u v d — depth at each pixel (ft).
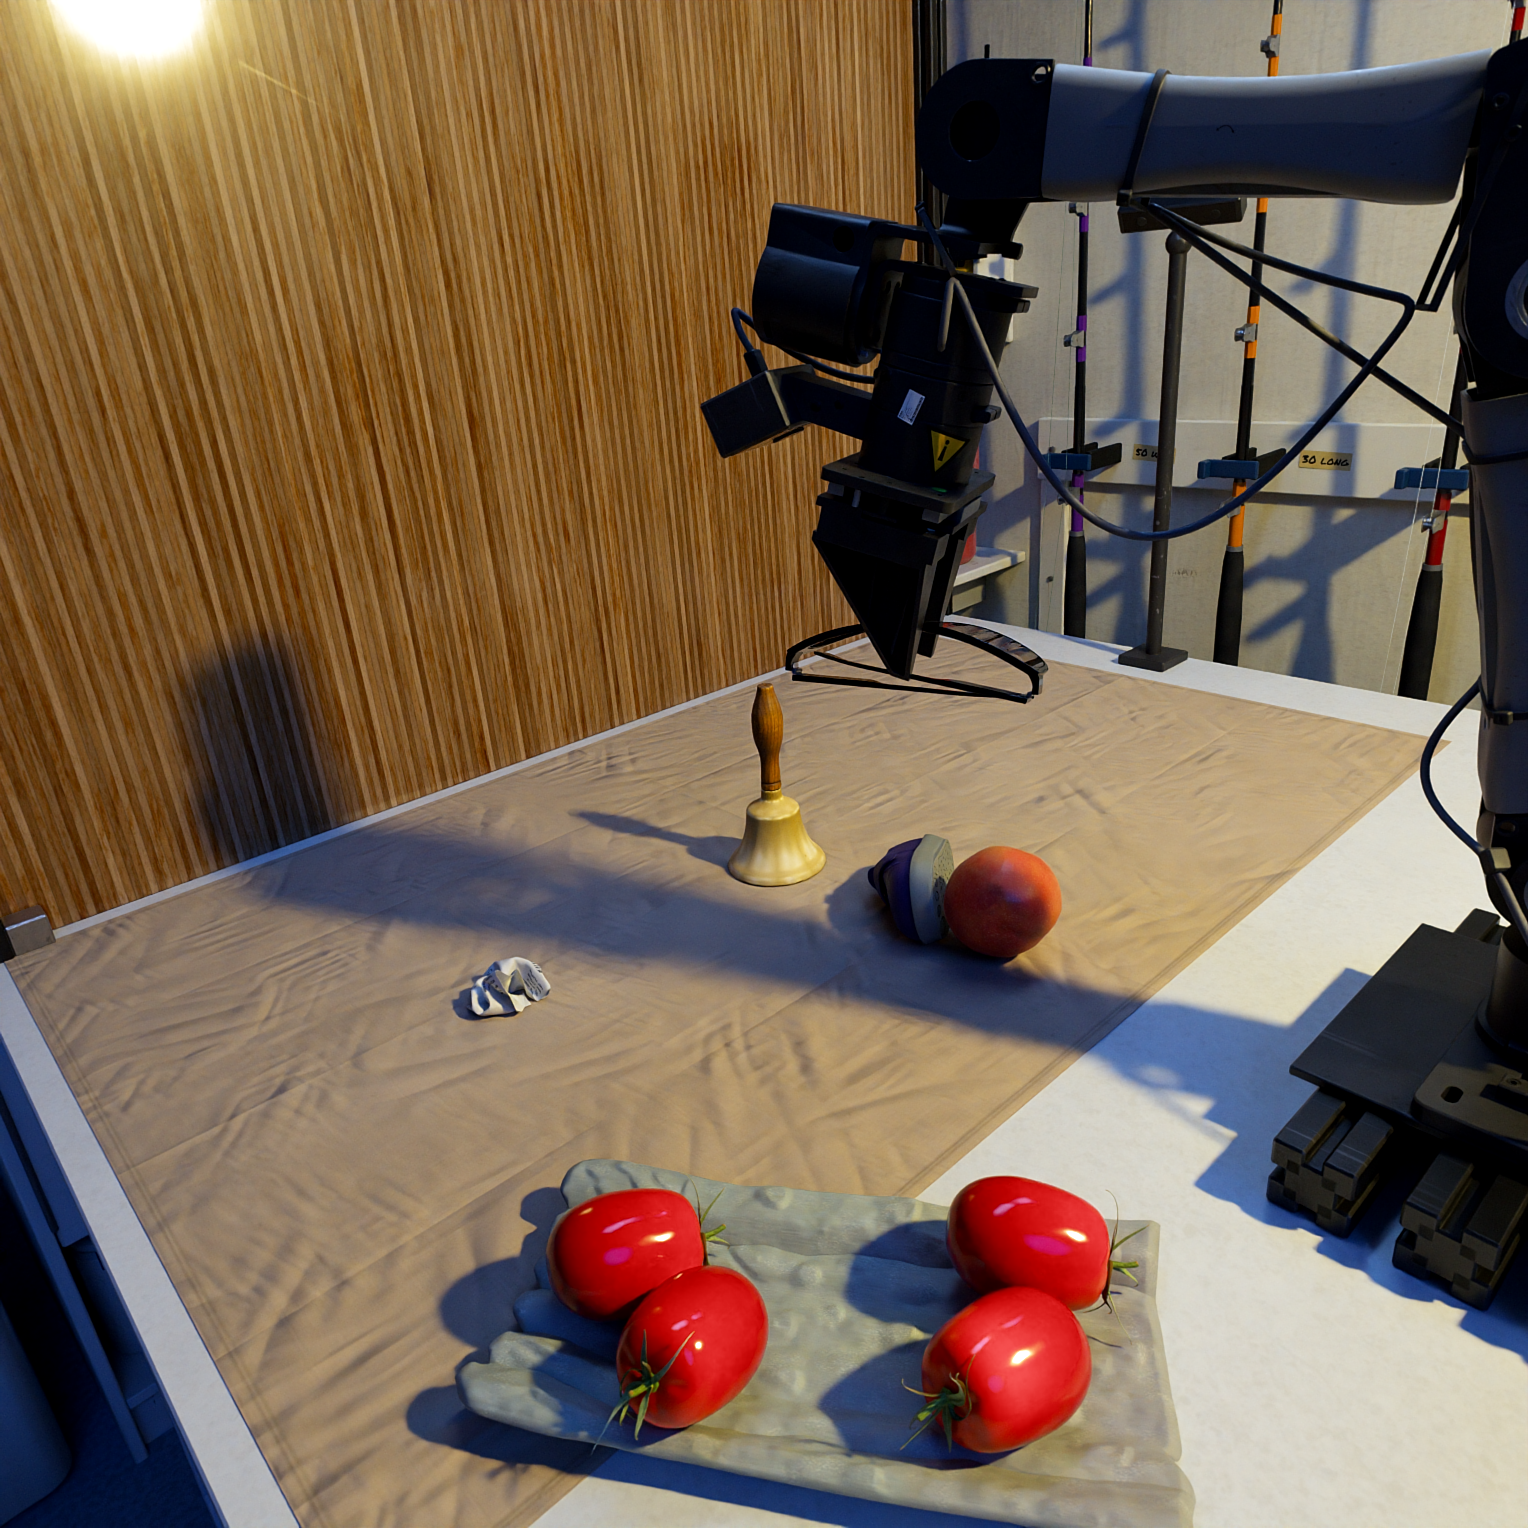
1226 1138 1.974
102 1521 4.304
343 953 2.783
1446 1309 1.624
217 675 3.150
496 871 3.137
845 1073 2.212
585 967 2.641
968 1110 2.086
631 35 3.546
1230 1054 2.183
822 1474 1.393
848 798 3.416
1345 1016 2.027
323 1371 1.664
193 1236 1.936
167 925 2.986
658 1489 1.463
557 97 3.428
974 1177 1.932
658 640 4.205
